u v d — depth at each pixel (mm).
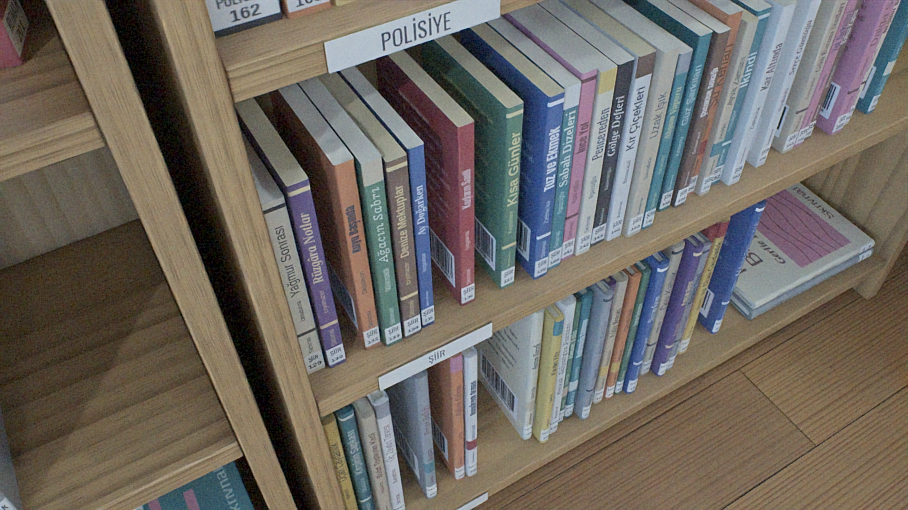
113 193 731
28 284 705
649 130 641
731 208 770
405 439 873
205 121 398
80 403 618
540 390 875
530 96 577
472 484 908
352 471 780
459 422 818
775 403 1078
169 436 597
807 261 1098
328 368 638
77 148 374
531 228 662
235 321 756
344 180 514
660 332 957
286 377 568
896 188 1076
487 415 971
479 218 671
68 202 713
